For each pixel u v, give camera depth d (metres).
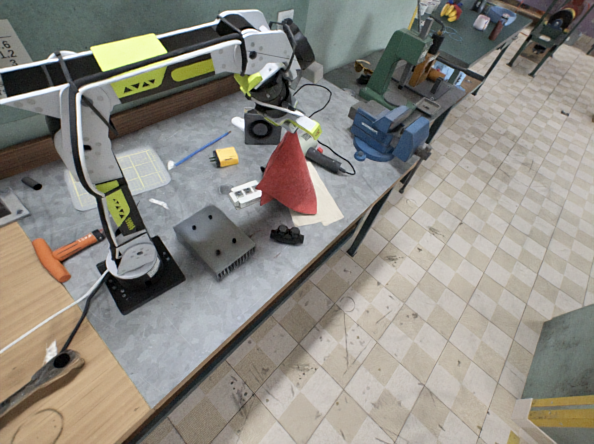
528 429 1.413
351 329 1.588
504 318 1.789
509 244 2.163
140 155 0.881
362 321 1.625
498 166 2.729
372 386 1.437
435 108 1.559
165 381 0.562
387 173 1.032
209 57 0.367
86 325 0.595
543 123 3.387
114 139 0.906
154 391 0.550
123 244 0.516
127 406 0.531
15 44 0.633
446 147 2.764
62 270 0.629
